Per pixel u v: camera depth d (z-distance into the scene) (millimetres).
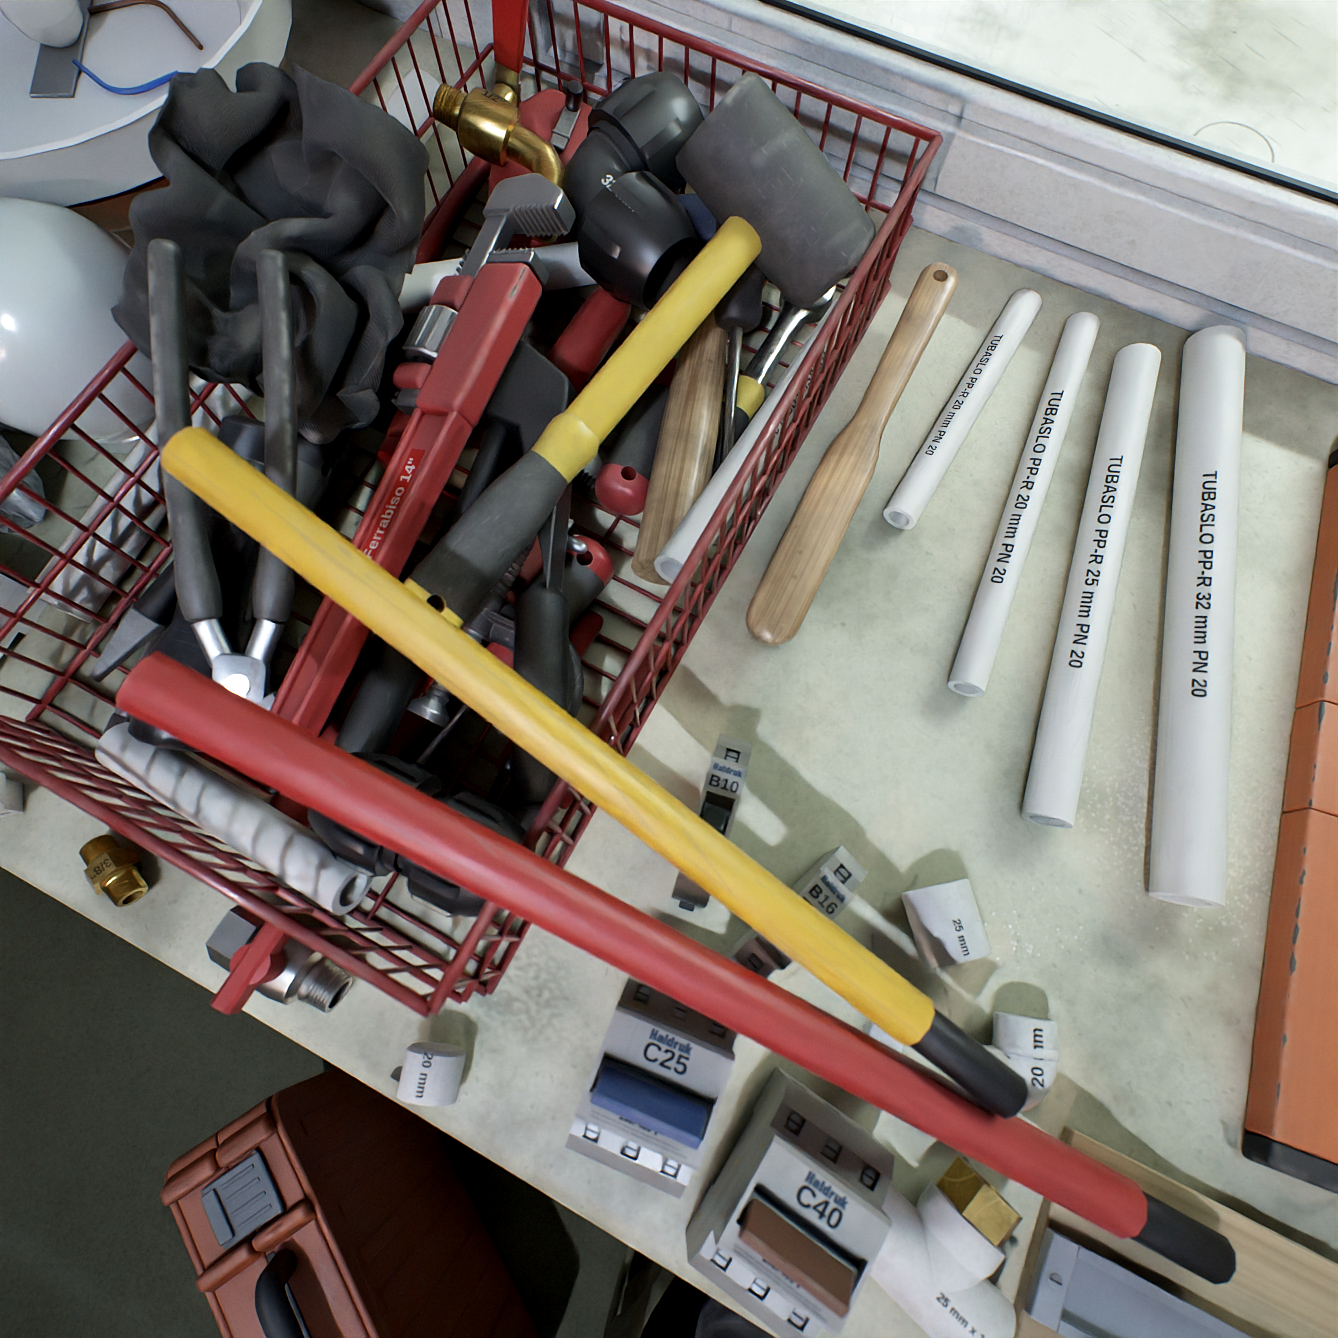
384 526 409
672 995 322
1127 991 420
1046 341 539
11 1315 1141
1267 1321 370
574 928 312
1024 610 482
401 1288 864
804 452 514
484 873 306
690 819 329
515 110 486
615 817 329
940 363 534
